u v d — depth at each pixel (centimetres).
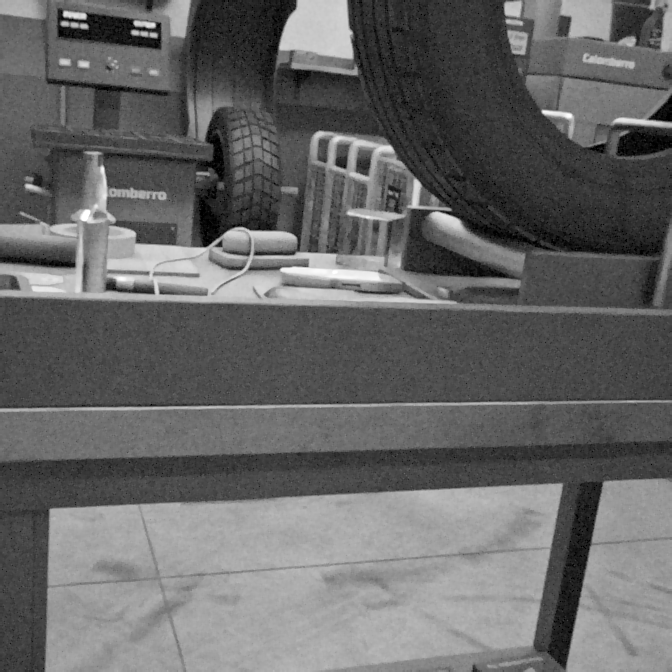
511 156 96.5
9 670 75.0
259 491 75.6
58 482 69.6
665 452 89.2
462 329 72.3
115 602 196.0
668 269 96.6
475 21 91.1
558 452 84.8
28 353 61.6
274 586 209.4
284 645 187.5
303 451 70.8
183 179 330.3
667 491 290.8
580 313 75.7
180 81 408.6
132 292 99.2
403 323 70.4
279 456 75.2
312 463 76.5
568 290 95.6
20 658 75.0
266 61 410.0
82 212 91.9
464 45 91.2
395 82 95.7
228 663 179.6
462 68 91.8
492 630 201.3
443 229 116.5
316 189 444.1
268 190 332.5
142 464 71.4
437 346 72.0
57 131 305.2
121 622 189.1
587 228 102.3
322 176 409.6
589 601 218.2
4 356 61.1
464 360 73.2
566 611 161.7
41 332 61.5
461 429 75.0
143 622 190.0
